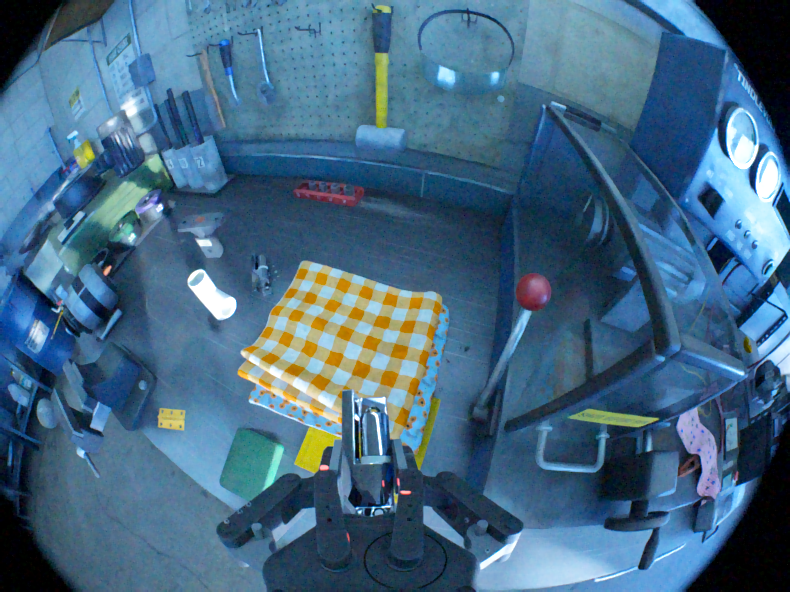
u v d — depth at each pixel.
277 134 0.601
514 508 0.193
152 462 0.908
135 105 0.583
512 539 0.068
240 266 0.513
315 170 0.668
